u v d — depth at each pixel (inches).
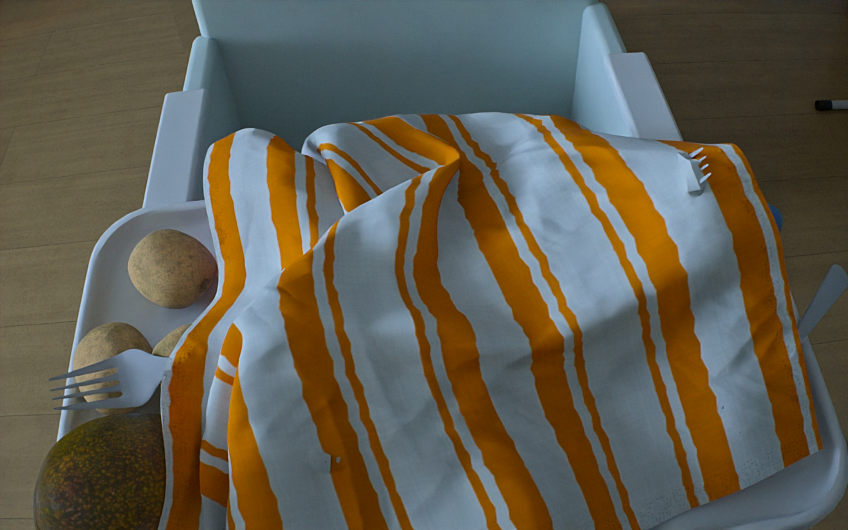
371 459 13.61
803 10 73.18
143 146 64.33
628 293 14.12
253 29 24.97
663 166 14.24
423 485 13.54
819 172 59.51
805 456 14.51
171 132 21.59
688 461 14.62
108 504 12.31
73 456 12.65
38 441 48.00
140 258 17.15
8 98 69.84
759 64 67.86
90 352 15.67
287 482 13.02
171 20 75.46
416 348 14.01
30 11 79.08
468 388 14.33
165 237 17.47
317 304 13.97
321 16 24.84
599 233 14.60
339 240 14.90
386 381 14.06
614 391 15.10
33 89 70.34
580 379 15.11
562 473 13.99
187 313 18.02
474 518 13.13
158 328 17.79
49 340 52.82
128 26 75.43
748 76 66.83
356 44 25.88
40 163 63.91
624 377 15.07
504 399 14.58
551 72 27.49
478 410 14.25
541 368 14.85
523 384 14.84
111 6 78.05
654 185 14.18
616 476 14.54
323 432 13.46
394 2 24.65
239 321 14.13
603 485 14.32
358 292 14.49
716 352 14.57
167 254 17.13
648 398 14.97
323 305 13.97
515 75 27.49
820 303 16.87
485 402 14.36
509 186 16.08
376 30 25.49
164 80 69.57
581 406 15.06
